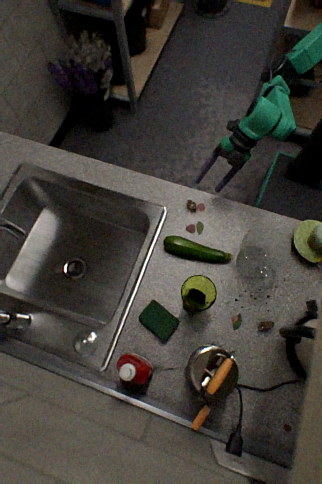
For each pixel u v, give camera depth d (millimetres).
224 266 855
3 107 1533
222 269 852
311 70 1901
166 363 770
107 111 2004
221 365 534
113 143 2109
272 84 838
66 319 811
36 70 1673
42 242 1073
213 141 2098
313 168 1560
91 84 1690
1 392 451
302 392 741
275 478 526
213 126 2142
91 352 775
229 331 794
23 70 1583
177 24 2511
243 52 2386
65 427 411
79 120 2185
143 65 2224
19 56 1529
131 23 2020
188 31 2480
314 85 1636
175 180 1996
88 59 1754
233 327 796
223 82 2282
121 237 1073
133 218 989
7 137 1026
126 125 2161
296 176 1670
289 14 1457
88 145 2107
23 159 994
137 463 383
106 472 332
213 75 2308
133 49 2214
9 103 1562
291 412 727
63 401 515
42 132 1890
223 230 893
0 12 1349
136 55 2260
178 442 525
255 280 839
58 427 403
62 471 302
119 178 962
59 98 1947
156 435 519
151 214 913
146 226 992
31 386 532
